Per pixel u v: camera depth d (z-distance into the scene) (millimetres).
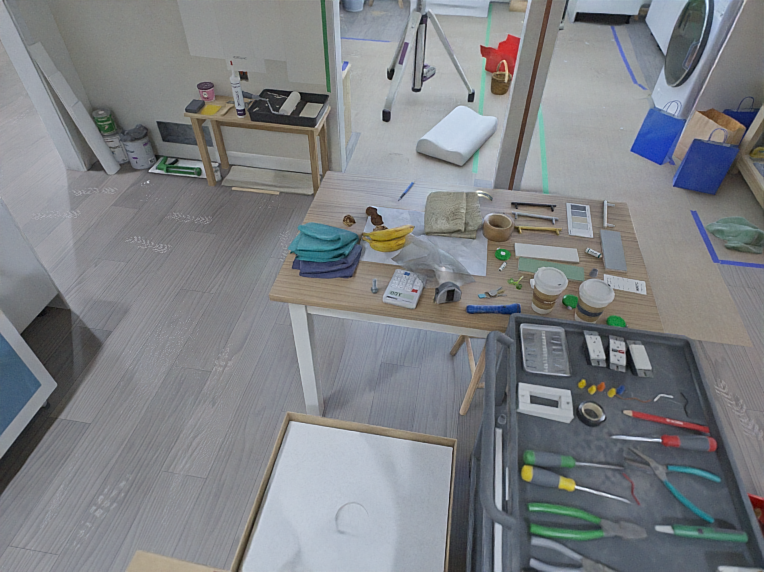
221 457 1937
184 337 2351
